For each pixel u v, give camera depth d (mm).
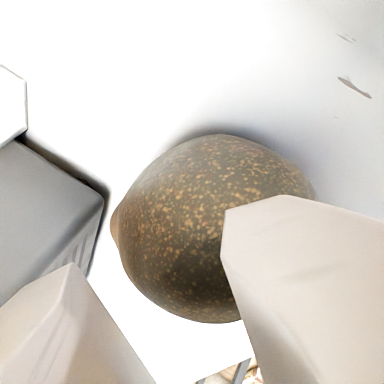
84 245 193
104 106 150
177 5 108
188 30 111
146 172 116
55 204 167
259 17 100
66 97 156
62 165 193
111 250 234
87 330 68
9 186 165
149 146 153
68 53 139
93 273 273
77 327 64
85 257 216
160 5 110
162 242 98
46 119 173
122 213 119
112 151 167
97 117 156
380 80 97
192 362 305
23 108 171
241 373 1048
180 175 98
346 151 115
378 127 105
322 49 98
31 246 153
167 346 306
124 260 121
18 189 165
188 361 308
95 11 122
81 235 176
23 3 133
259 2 97
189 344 281
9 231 154
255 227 55
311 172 126
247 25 102
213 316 103
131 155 162
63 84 152
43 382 53
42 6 130
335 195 128
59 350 58
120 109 147
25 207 162
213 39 110
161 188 100
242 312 53
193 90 125
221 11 103
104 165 176
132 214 109
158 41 118
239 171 91
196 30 110
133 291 262
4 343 54
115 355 80
